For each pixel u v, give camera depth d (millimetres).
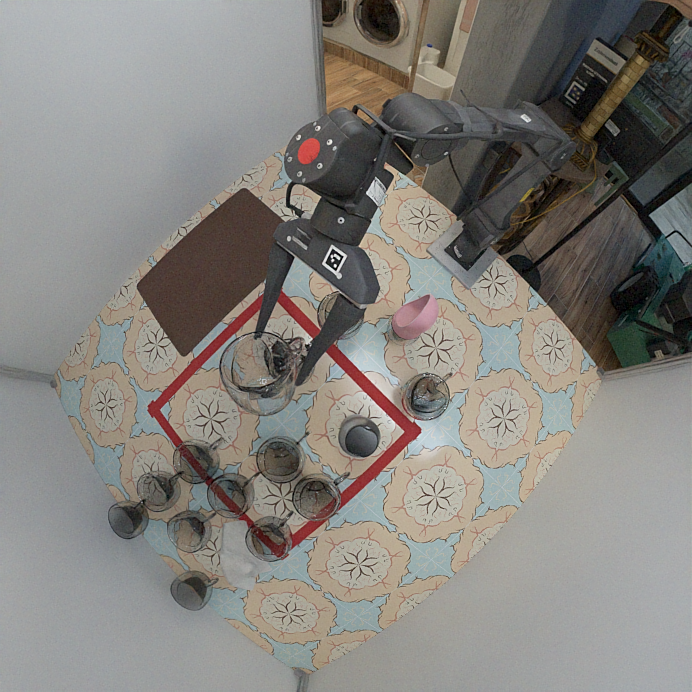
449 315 710
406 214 770
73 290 577
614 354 1606
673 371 413
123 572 425
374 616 543
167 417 652
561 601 286
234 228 757
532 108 295
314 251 315
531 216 1295
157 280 727
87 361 678
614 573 250
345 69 2191
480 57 706
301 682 446
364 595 559
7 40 142
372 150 229
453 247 727
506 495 613
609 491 390
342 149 212
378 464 636
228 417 656
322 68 624
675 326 1107
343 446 491
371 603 553
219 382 673
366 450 432
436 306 509
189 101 478
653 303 1250
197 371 678
